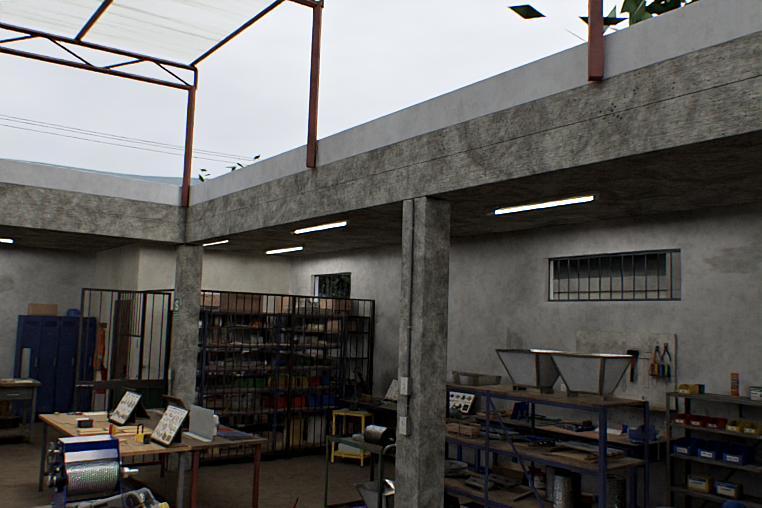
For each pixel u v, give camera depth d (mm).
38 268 11828
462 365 8491
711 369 6019
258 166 6807
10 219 7069
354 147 5468
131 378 9964
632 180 5140
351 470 8426
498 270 8141
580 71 3754
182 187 8190
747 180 5015
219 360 11171
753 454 5567
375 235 8831
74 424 6477
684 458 5775
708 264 6119
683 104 3255
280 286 11952
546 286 7593
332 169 5703
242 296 8792
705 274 6133
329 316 9551
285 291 12009
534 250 7727
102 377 11198
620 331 6771
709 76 3163
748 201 5800
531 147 3990
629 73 3505
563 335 7314
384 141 5151
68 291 12111
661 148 3329
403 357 4763
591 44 3608
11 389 9327
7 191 7065
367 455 8752
